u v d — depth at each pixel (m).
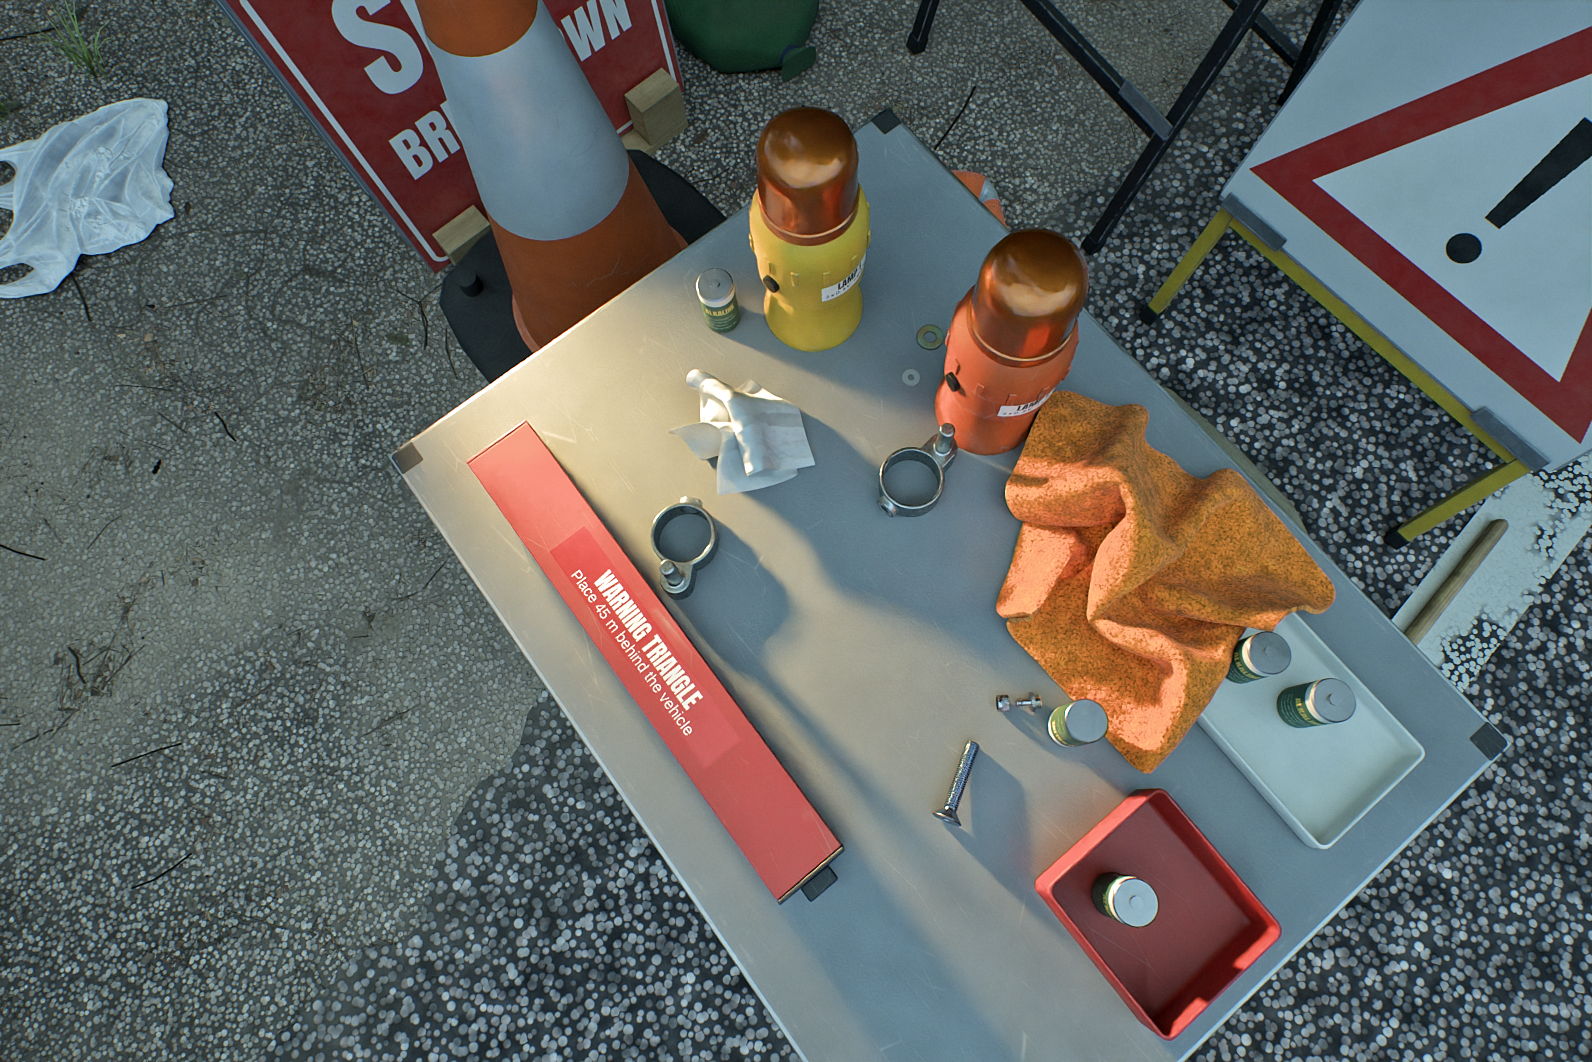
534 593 0.795
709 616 0.785
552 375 0.852
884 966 0.705
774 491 0.815
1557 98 1.019
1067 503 0.748
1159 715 0.719
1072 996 0.696
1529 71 1.024
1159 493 0.773
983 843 0.728
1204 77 1.325
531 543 0.758
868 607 0.783
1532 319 1.156
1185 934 0.703
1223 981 0.656
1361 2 1.108
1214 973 0.677
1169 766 0.740
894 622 0.779
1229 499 0.764
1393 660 0.759
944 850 0.727
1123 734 0.739
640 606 0.740
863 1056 0.688
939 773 0.744
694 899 0.723
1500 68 1.042
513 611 0.791
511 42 0.864
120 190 1.732
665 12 1.597
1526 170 1.076
